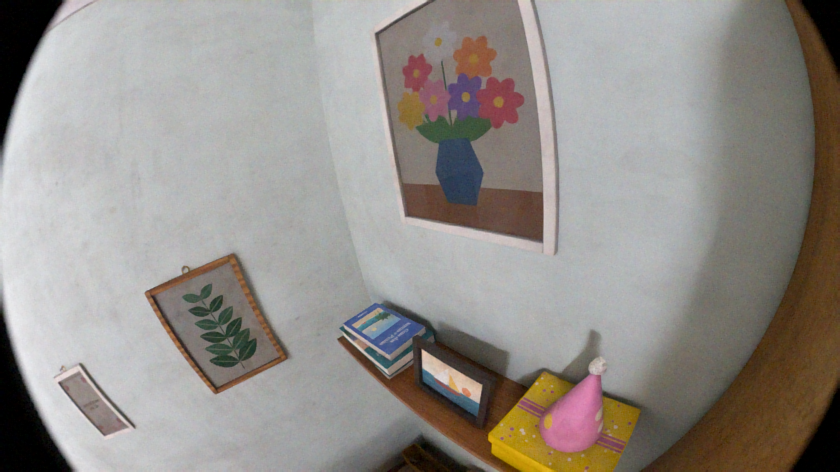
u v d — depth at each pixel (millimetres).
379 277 809
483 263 473
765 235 129
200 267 517
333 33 544
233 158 555
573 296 359
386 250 712
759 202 130
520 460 297
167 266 455
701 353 213
